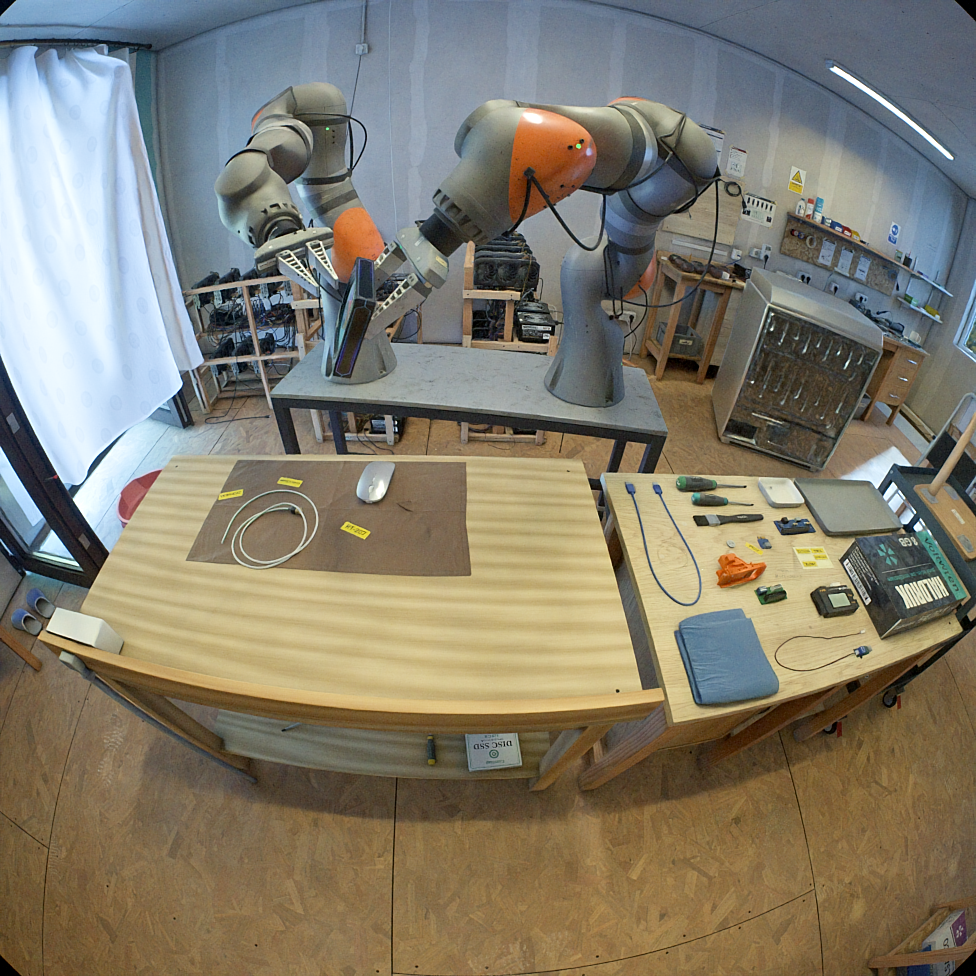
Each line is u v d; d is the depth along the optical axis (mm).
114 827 706
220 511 732
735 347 2262
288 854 812
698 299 2776
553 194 435
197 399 2464
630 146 460
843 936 472
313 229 567
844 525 831
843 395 1842
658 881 791
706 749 1087
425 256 467
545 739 965
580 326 1053
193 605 578
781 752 1042
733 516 834
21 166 705
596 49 1678
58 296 1230
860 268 2463
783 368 1921
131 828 728
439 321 2977
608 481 911
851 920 508
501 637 588
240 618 574
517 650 574
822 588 676
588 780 952
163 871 663
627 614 940
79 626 442
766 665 562
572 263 959
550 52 1714
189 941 516
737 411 2181
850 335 1633
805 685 548
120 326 1559
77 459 1506
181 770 924
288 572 646
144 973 358
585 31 1594
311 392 1160
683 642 619
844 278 2570
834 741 1032
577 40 1643
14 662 981
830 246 2391
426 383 1210
